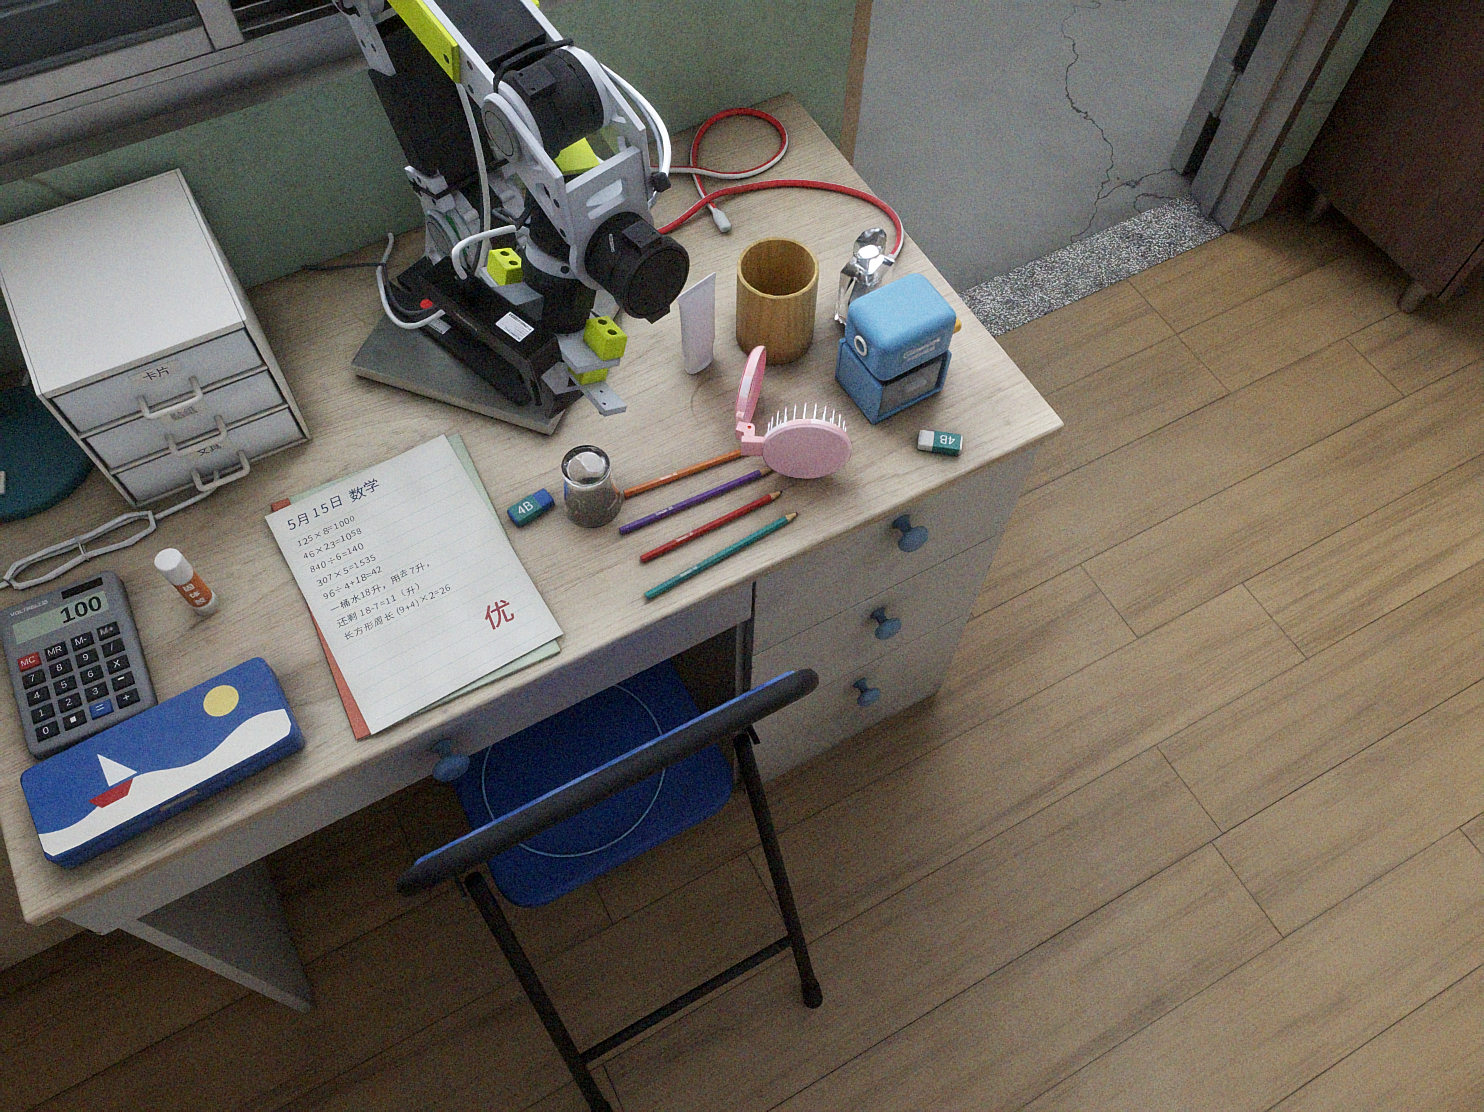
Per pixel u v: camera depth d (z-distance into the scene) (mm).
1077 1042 1550
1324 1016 1571
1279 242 2256
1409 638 1846
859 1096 1515
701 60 1289
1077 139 2389
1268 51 2010
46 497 1085
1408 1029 1565
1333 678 1811
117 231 1029
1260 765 1740
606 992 1572
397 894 1632
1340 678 1811
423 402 1160
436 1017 1555
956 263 2221
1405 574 1902
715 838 1676
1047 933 1617
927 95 2448
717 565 1074
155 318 982
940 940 1611
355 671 1013
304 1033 1544
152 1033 1542
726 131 1354
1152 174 2342
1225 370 2102
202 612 1037
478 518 1090
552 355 866
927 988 1580
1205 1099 1520
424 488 1105
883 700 1674
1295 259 2235
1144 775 1730
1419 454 2018
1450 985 1593
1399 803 1715
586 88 791
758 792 1280
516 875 1220
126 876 934
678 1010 1427
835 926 1618
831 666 1439
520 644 1026
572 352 911
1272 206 2267
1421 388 2088
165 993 1566
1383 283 2207
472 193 1018
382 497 1099
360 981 1576
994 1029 1556
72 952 1591
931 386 1168
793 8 1296
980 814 1698
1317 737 1763
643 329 1209
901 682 1647
